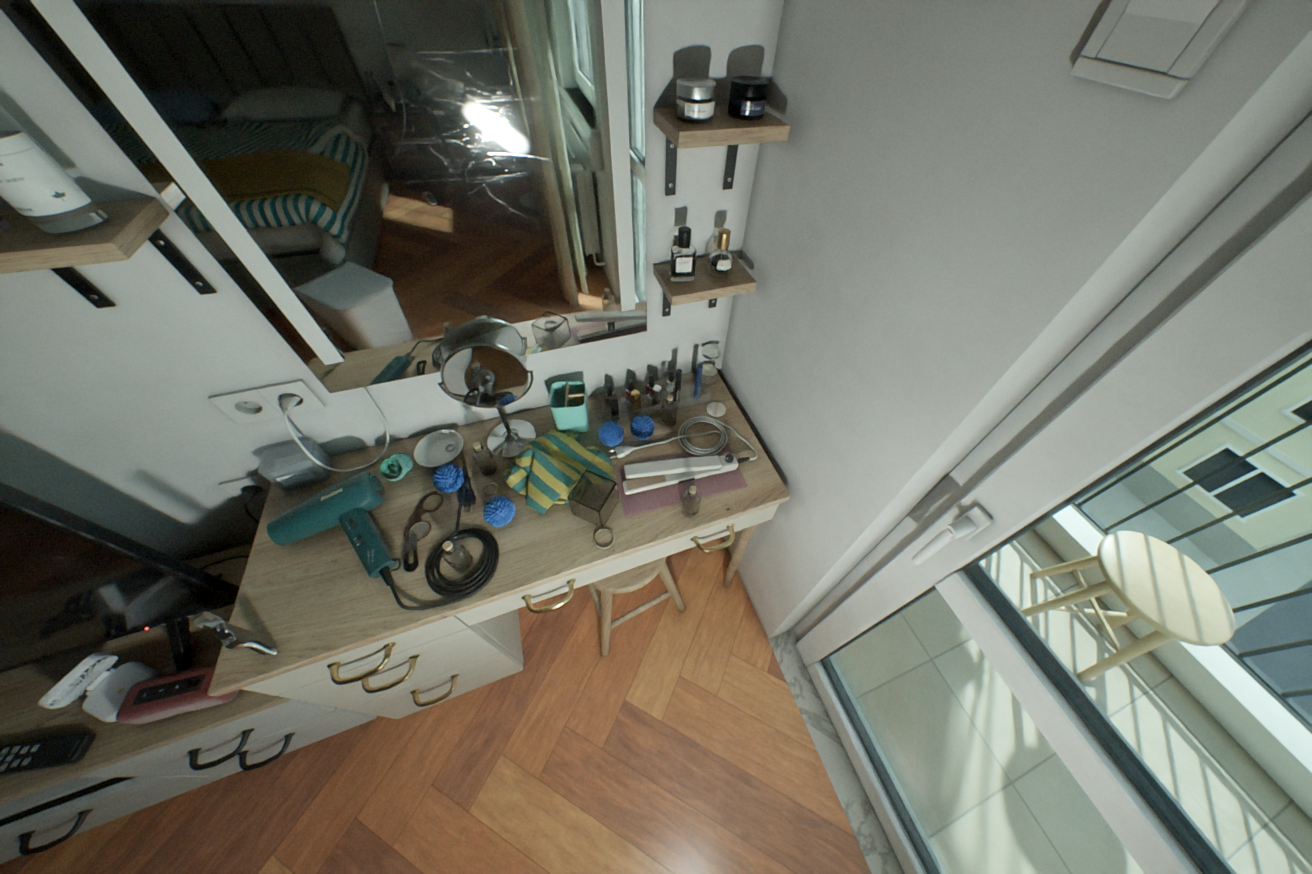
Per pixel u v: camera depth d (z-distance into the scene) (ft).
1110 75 1.104
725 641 4.763
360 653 2.647
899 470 2.204
